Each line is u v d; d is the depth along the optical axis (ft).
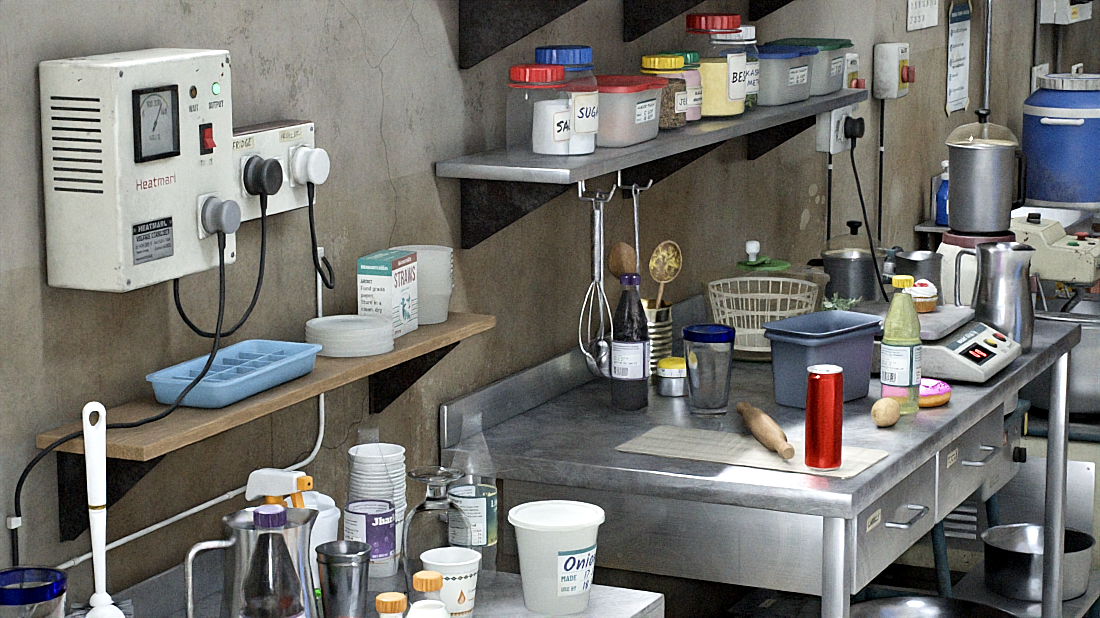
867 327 13.596
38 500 9.517
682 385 13.788
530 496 12.559
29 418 9.424
